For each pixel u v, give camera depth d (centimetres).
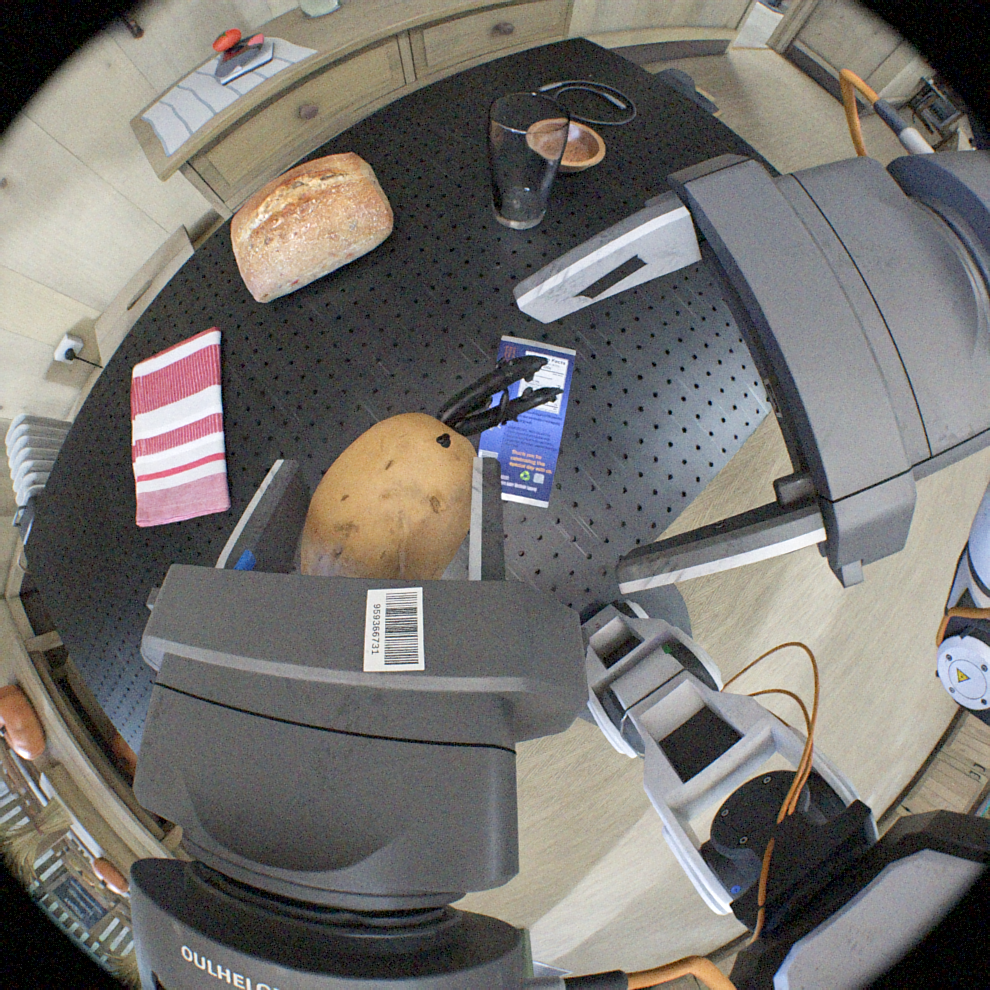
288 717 6.6
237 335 43.3
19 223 27.0
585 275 11.2
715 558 9.8
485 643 7.8
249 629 7.6
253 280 37.4
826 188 5.8
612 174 44.0
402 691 7.3
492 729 6.9
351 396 43.7
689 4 72.8
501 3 38.5
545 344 43.0
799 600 123.6
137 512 40.8
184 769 5.4
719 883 21.9
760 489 122.9
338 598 8.4
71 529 42.8
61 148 23.0
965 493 126.3
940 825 7.2
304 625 7.8
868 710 125.4
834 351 6.6
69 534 42.8
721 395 44.4
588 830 122.9
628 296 44.1
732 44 110.5
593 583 44.3
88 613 42.9
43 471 68.9
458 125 43.5
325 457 43.7
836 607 124.1
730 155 7.4
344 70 41.4
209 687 6.8
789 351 7.2
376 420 43.7
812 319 6.7
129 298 71.9
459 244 43.7
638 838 123.4
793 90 122.8
